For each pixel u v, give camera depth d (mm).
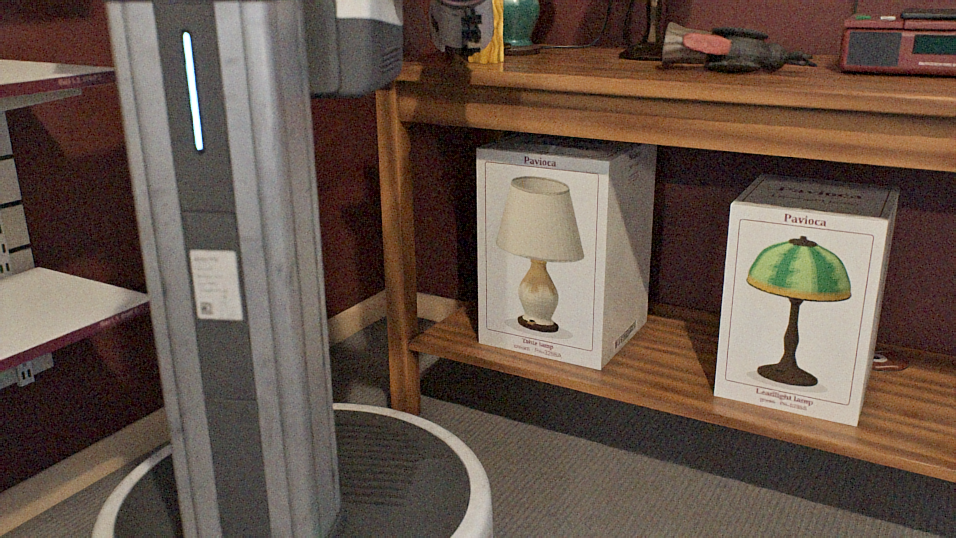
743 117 1334
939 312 1751
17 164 1444
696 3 1811
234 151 843
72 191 1541
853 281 1391
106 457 1680
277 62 825
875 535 1486
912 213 1722
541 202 1627
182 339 921
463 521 1106
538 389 2009
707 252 1960
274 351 914
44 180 1491
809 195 1491
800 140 1302
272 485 969
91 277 1603
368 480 1196
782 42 1749
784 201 1455
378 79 964
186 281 897
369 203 2315
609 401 1950
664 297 2047
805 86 1270
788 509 1559
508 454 1743
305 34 913
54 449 1592
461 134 2196
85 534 1511
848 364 1435
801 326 1454
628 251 1709
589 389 1622
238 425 947
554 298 1676
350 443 1289
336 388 2024
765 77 1374
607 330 1671
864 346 1414
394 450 1272
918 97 1179
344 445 1286
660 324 1881
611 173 1556
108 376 1671
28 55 1431
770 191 1520
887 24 1344
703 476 1662
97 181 1582
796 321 1455
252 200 857
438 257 2348
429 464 1235
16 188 1439
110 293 1364
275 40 818
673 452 1744
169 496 1167
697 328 1859
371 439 1299
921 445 1401
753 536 1486
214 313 904
